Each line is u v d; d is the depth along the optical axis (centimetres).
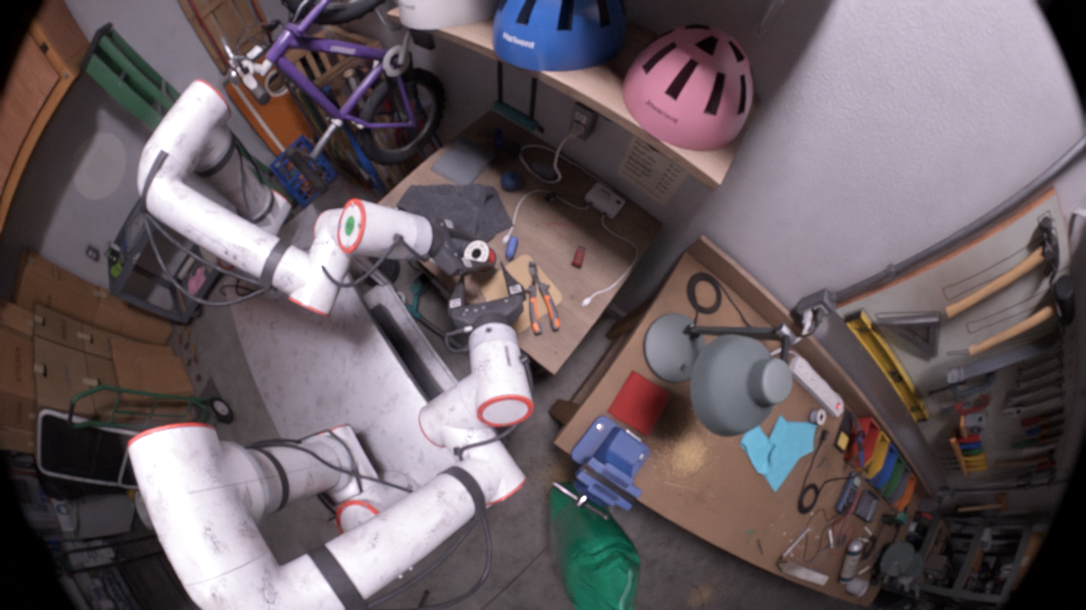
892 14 14.9
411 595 111.7
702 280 85.8
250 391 140.1
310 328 75.0
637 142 74.6
